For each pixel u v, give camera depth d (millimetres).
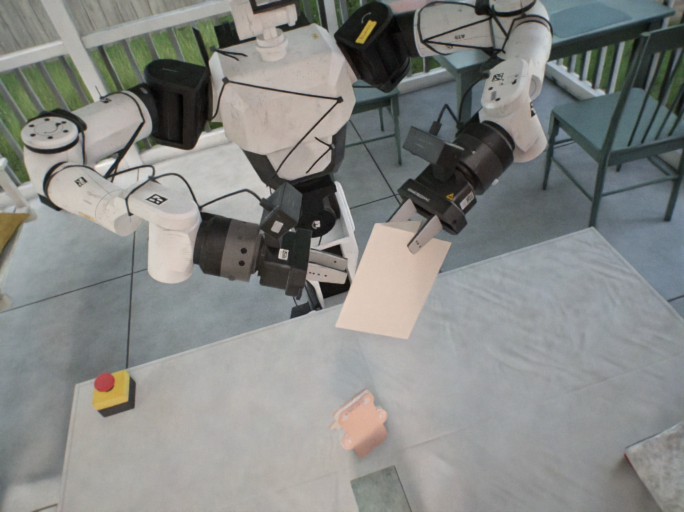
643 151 2012
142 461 981
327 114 989
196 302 2367
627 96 1774
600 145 2020
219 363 1121
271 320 2219
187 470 954
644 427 880
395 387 1013
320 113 1000
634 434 874
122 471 972
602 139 2046
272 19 905
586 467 848
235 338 1165
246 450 965
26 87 2865
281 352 1117
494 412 943
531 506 819
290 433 976
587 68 3040
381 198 2710
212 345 1161
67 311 2457
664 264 2106
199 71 978
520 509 818
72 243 2848
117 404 1047
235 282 2423
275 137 1009
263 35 934
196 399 1064
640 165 2580
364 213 2642
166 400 1073
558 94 3188
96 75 2881
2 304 1953
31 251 2855
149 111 916
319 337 1131
